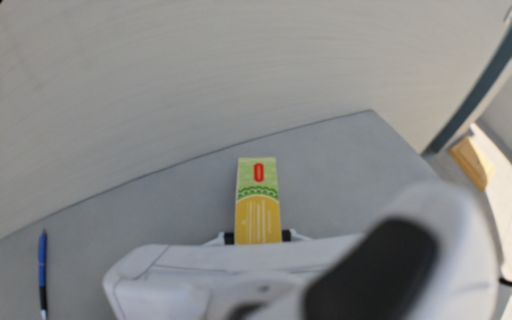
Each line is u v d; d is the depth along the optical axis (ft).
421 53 0.957
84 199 0.678
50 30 0.208
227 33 0.505
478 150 5.448
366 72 0.921
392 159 0.966
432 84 1.369
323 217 0.744
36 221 0.553
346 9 0.572
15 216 0.441
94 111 0.460
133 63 0.431
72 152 0.498
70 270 0.480
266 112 0.865
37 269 0.425
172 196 0.741
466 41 1.021
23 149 0.344
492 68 2.708
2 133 0.251
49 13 0.176
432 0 0.608
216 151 0.902
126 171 0.718
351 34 0.683
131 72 0.448
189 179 0.795
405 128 1.888
